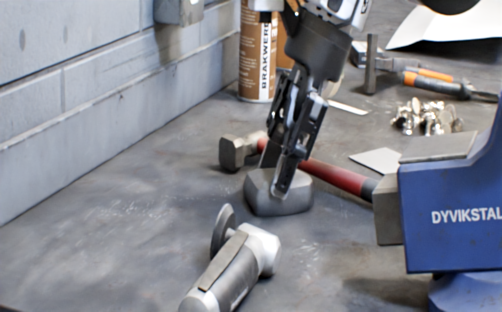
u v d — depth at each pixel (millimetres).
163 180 1143
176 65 1361
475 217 813
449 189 817
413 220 837
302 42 1028
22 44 1010
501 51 1930
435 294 850
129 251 952
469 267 824
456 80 1580
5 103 993
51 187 1074
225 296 800
